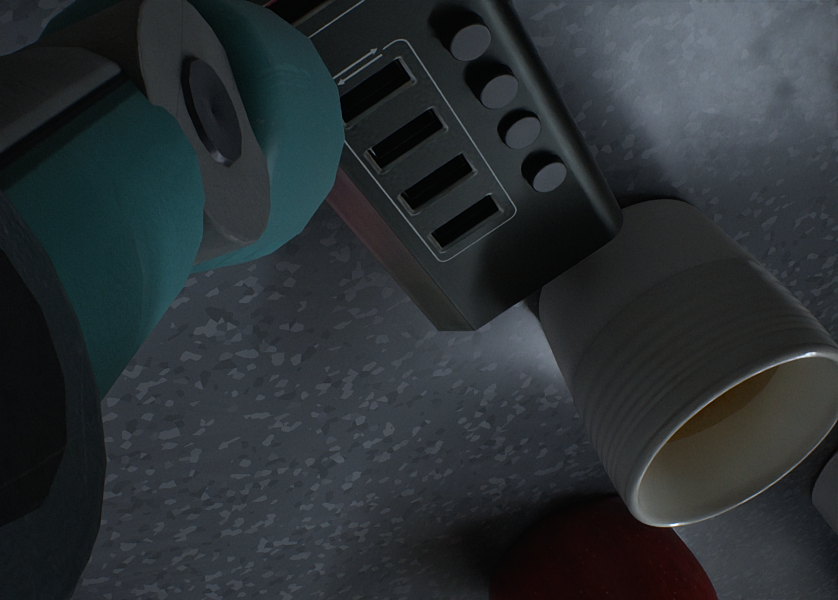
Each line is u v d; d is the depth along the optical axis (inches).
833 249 13.86
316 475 12.82
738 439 12.03
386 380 12.11
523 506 15.18
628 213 11.50
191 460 11.77
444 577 15.73
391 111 8.10
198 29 3.40
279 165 3.68
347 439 12.57
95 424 2.09
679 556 15.14
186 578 13.27
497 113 8.51
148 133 2.79
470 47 7.80
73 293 2.19
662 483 11.71
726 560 19.54
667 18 10.07
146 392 10.80
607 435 10.74
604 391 10.76
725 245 11.18
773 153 12.04
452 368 12.42
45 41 3.16
